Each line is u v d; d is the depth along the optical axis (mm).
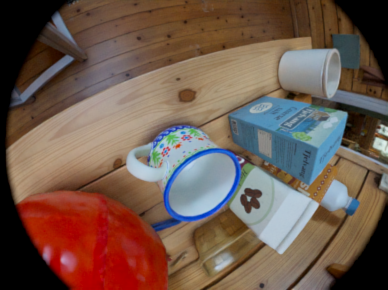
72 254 69
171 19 714
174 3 680
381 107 768
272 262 331
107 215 108
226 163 170
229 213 342
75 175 163
